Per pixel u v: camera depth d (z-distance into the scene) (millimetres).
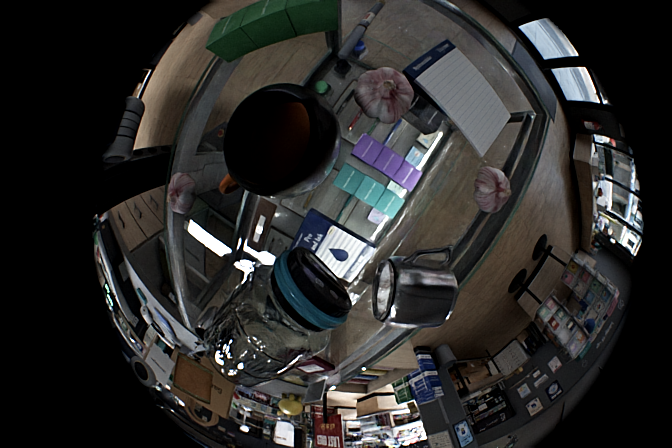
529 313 1484
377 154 336
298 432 2978
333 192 595
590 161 680
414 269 168
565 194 1337
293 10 53
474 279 1524
